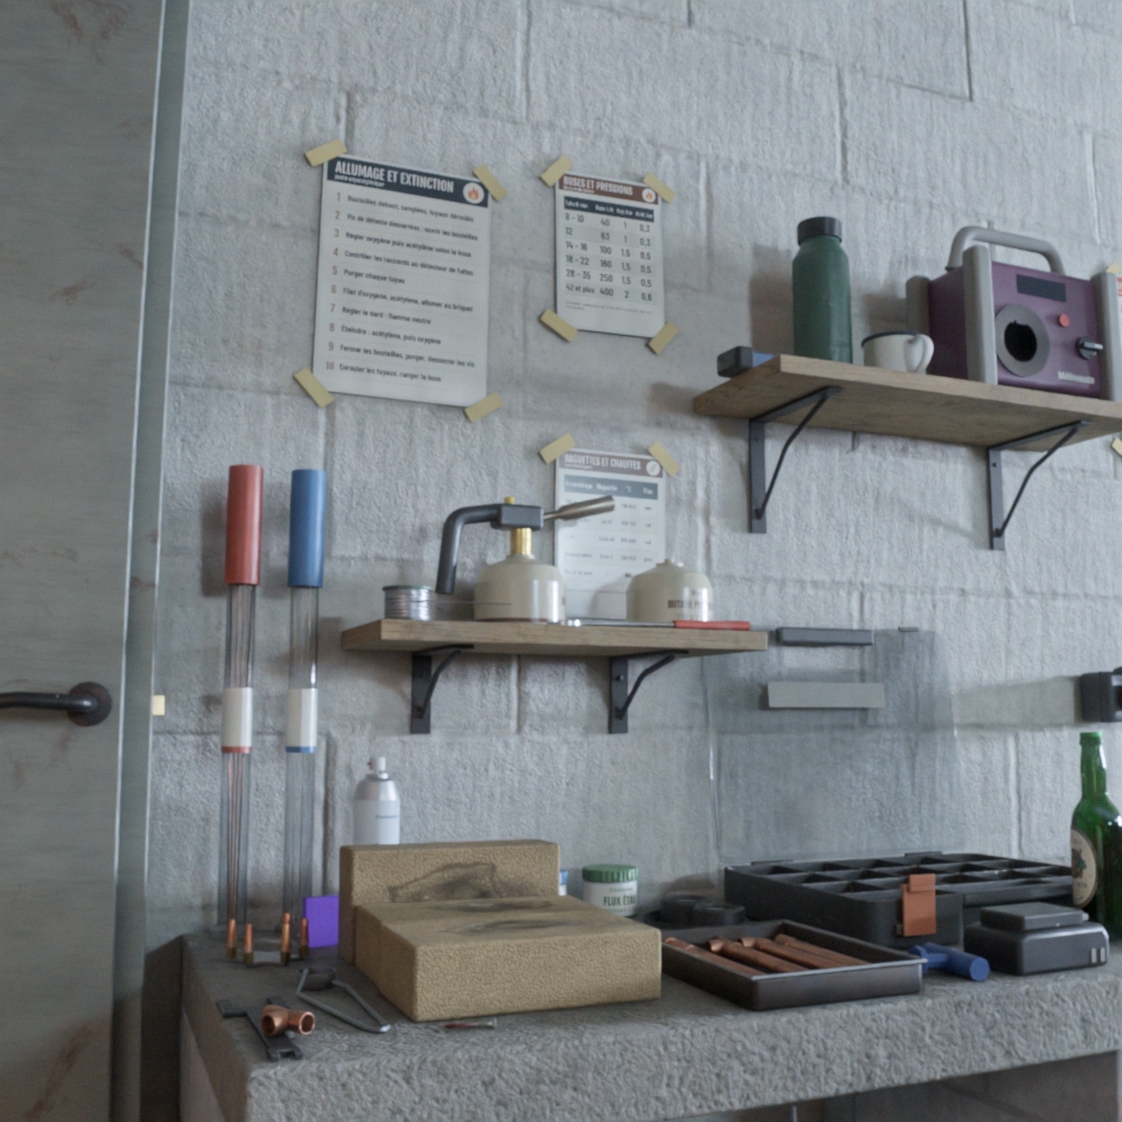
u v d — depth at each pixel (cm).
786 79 175.7
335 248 146.0
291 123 146.3
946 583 175.7
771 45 175.4
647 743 154.5
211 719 134.6
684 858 154.6
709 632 136.7
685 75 168.9
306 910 124.0
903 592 172.6
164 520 135.4
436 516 147.4
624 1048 90.2
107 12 124.4
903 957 105.9
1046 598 182.6
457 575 147.7
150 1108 127.5
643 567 156.7
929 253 182.1
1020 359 163.3
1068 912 113.1
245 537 131.9
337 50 149.5
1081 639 184.3
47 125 121.2
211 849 133.3
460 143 154.3
